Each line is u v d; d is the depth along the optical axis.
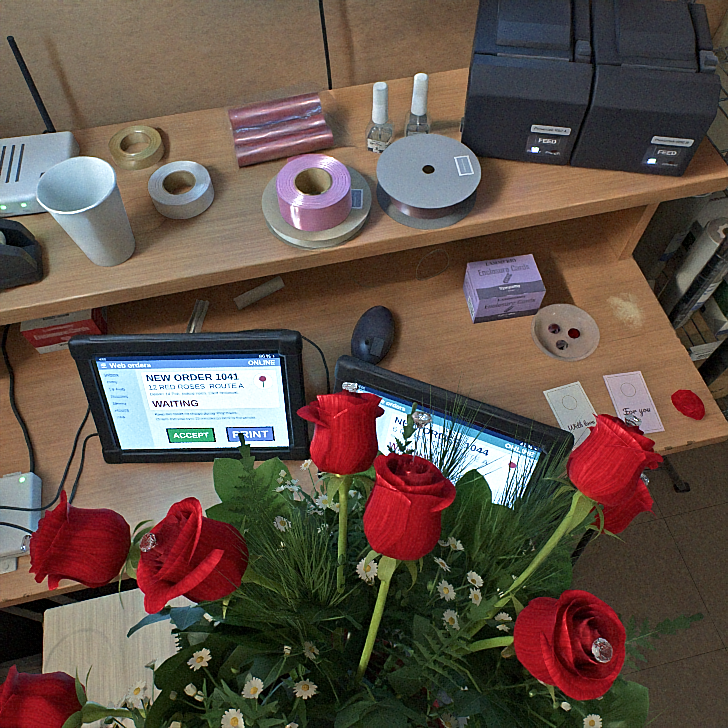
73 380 0.899
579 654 0.313
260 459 0.819
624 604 1.449
